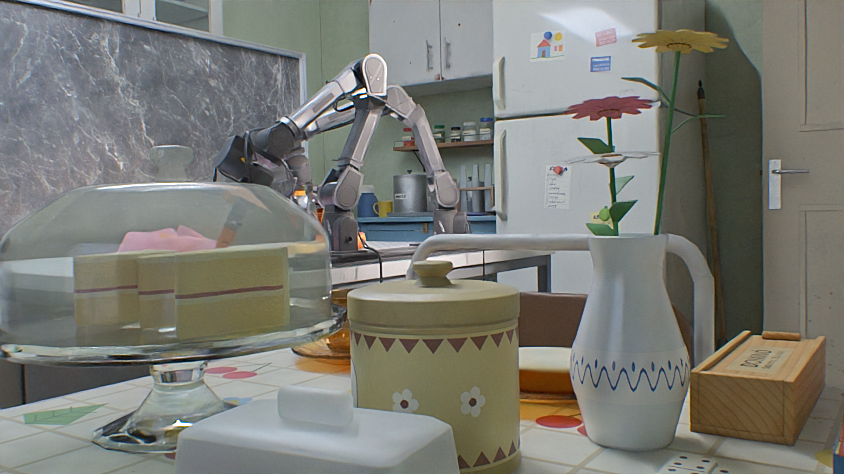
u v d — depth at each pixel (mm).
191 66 2503
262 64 2756
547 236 832
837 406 558
